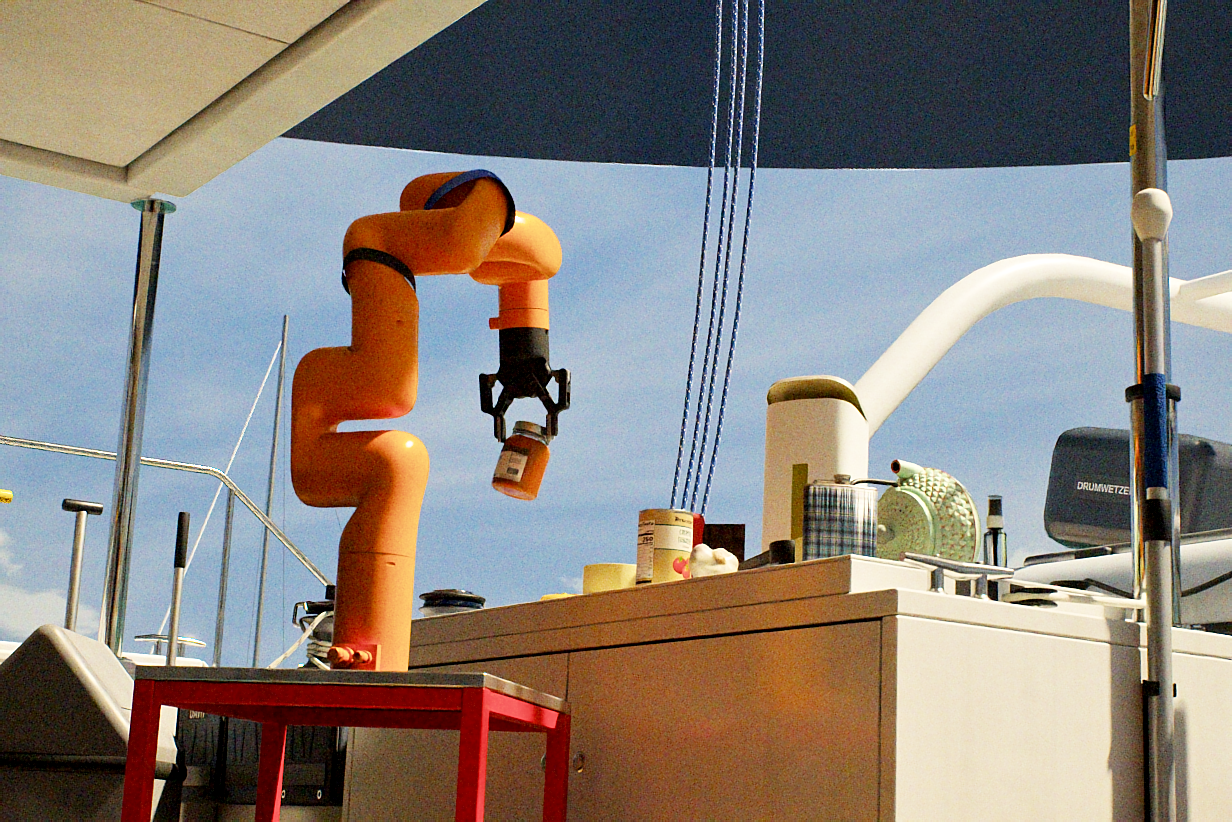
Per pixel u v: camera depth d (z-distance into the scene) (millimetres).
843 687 2117
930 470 2532
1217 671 2353
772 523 2690
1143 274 2366
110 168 4813
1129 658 2266
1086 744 2202
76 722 3273
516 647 2701
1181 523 4339
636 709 2436
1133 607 2343
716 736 2291
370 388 2356
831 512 2277
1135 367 2468
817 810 2120
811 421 2692
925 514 2469
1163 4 2471
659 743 2384
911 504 2486
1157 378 2325
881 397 3577
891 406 3595
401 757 2929
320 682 2128
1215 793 2316
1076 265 3951
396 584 2320
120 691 3418
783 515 2683
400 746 2937
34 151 4707
